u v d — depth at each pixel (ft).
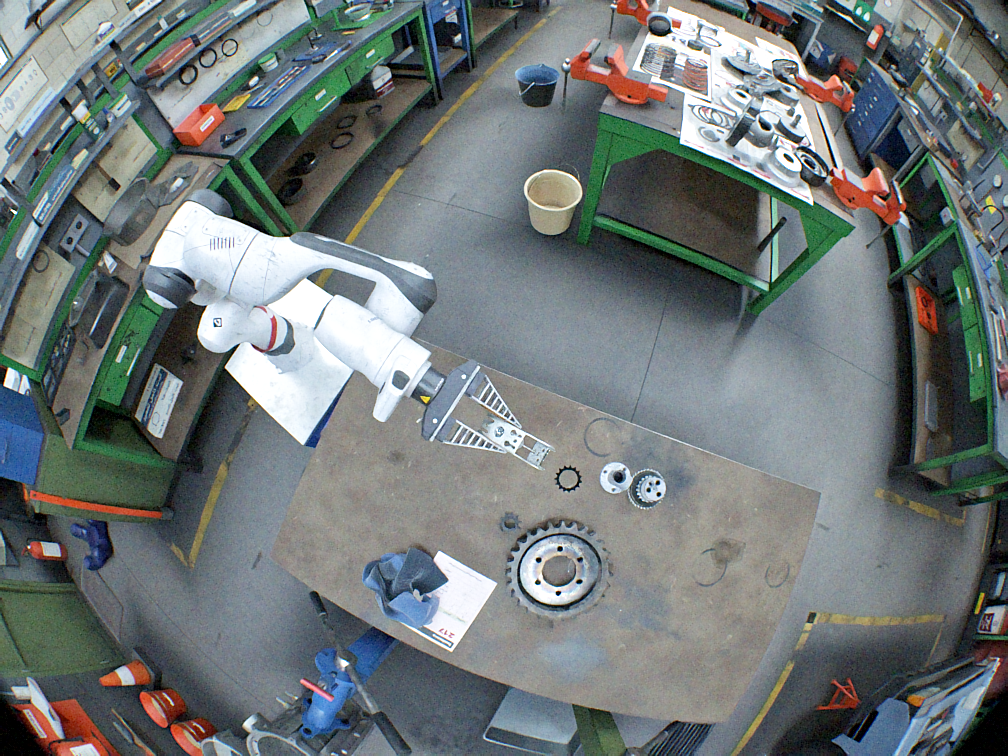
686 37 4.910
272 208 5.211
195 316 5.551
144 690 2.653
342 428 2.845
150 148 3.767
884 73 5.915
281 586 4.528
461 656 2.162
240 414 5.594
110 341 3.017
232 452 5.346
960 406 3.863
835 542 4.232
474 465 2.711
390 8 5.579
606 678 2.029
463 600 2.336
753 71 4.258
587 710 2.391
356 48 4.949
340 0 5.651
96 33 3.521
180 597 4.270
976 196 3.385
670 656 2.049
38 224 2.089
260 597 4.431
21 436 1.887
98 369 2.890
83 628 2.954
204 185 3.783
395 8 5.547
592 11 10.739
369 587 2.207
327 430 2.842
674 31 4.973
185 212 1.499
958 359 4.213
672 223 5.737
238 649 3.999
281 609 4.375
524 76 7.806
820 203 3.357
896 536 3.969
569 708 3.723
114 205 3.408
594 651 2.132
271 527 4.891
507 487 2.642
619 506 2.545
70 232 2.858
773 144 3.239
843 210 3.330
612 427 2.763
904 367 5.218
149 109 3.427
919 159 4.730
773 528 2.350
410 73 7.846
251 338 2.761
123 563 4.372
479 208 6.863
